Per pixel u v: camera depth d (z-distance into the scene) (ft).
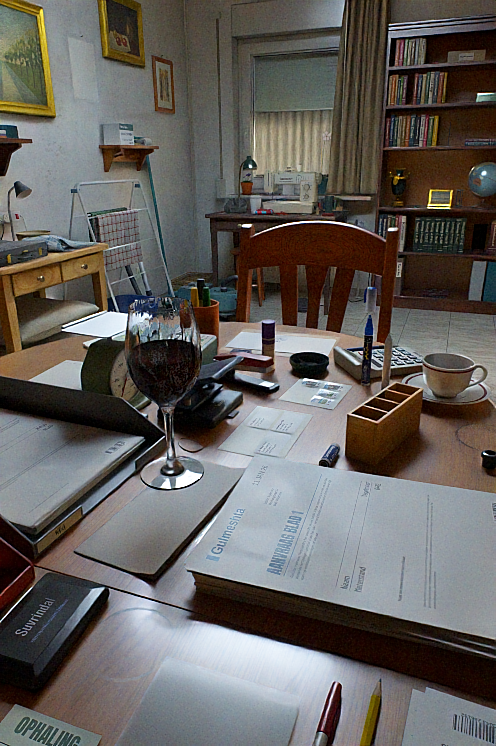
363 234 4.916
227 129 15.514
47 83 10.208
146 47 13.269
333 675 1.385
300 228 5.126
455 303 13.986
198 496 2.117
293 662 1.422
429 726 1.224
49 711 1.303
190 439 2.564
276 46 14.634
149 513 2.019
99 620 1.560
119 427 2.586
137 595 1.651
